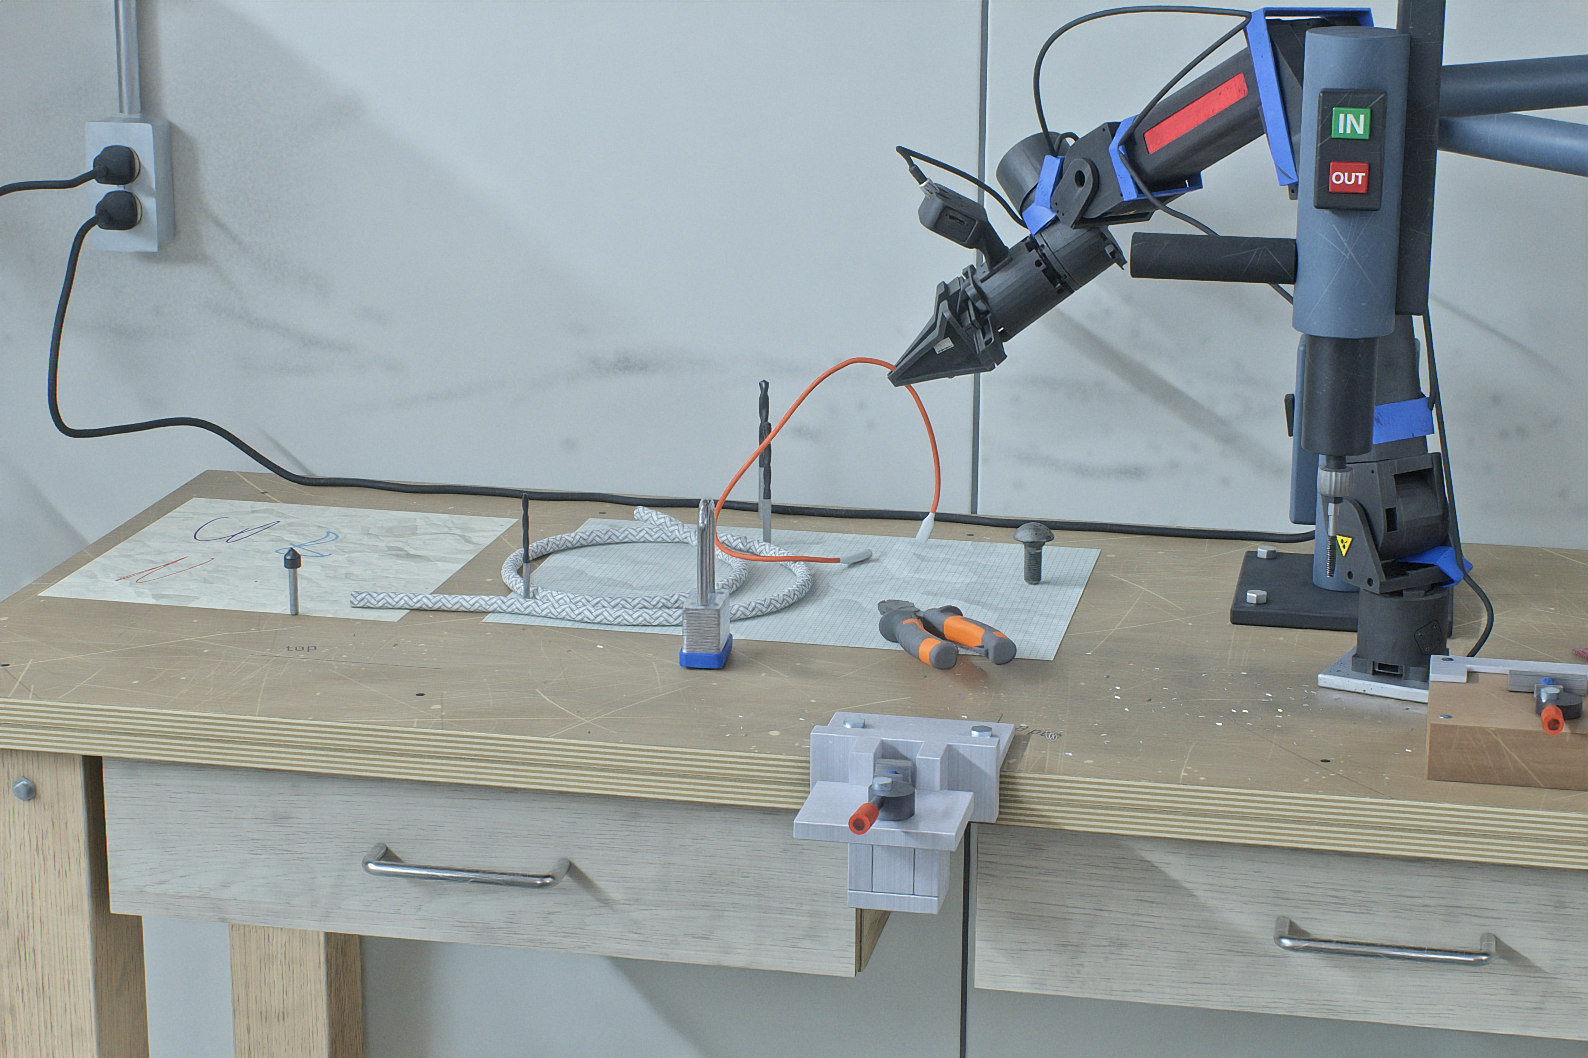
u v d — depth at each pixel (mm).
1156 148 2333
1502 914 2049
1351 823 2006
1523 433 2553
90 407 2798
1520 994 2060
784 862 2139
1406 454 2192
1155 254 1956
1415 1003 2076
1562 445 2550
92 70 2717
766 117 2611
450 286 2703
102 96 2721
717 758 2081
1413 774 2041
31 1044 2293
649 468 2709
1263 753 2078
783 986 2808
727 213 2639
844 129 2601
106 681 2208
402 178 2687
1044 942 2117
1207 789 2020
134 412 2791
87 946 2263
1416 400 2192
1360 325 1926
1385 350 2184
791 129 2610
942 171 2594
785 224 2631
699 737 2102
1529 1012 2062
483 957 2859
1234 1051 2738
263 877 2221
